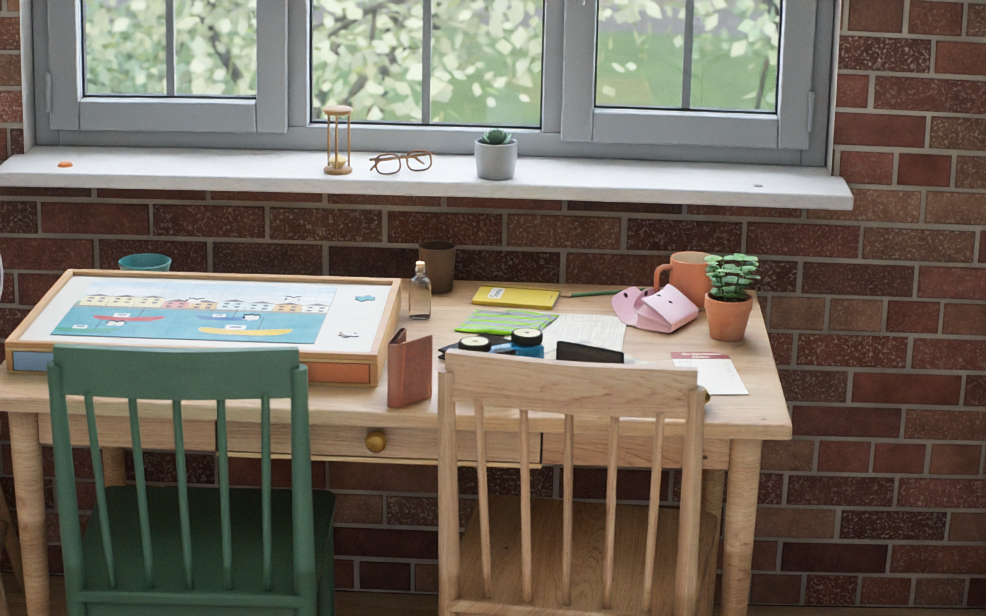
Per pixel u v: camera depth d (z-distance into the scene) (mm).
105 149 3866
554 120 3832
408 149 3863
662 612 3016
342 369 3124
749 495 3089
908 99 3712
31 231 3871
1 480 4048
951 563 4012
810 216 3793
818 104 3798
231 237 3860
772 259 3829
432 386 3142
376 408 3041
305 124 3856
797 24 3728
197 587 3061
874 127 3732
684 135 3808
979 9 3649
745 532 3109
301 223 3843
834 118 3731
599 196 3645
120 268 3612
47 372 2874
